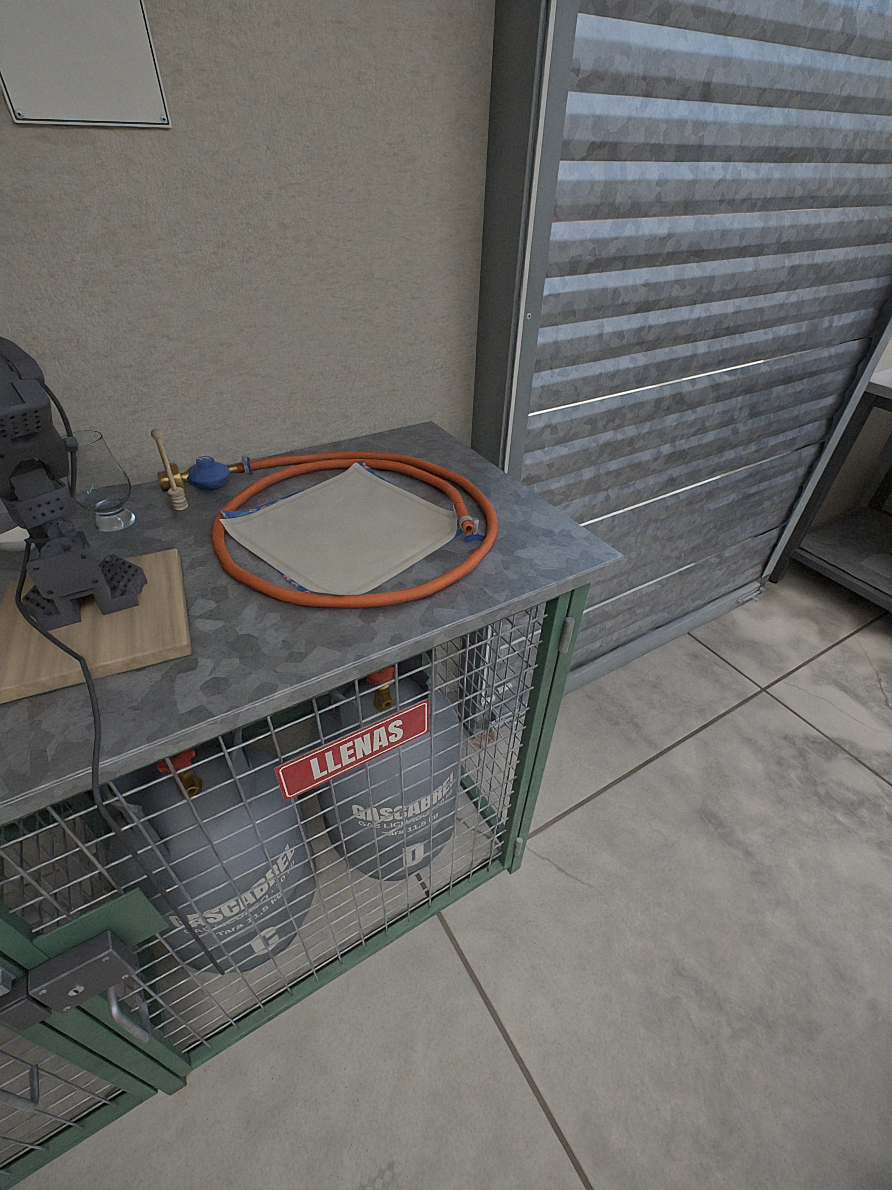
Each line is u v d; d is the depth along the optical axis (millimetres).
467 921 1204
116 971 628
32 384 433
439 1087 993
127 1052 803
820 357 1445
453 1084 996
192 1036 1040
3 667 497
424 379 944
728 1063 1028
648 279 1010
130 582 569
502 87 728
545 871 1290
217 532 678
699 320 1140
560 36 670
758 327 1261
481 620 606
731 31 839
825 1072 1021
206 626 570
